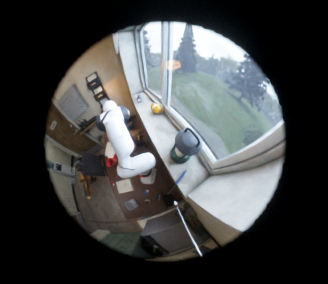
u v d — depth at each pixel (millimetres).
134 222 726
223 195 107
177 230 240
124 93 893
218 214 63
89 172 525
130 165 320
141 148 783
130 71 460
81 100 423
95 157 810
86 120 700
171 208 505
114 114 288
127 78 515
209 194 157
